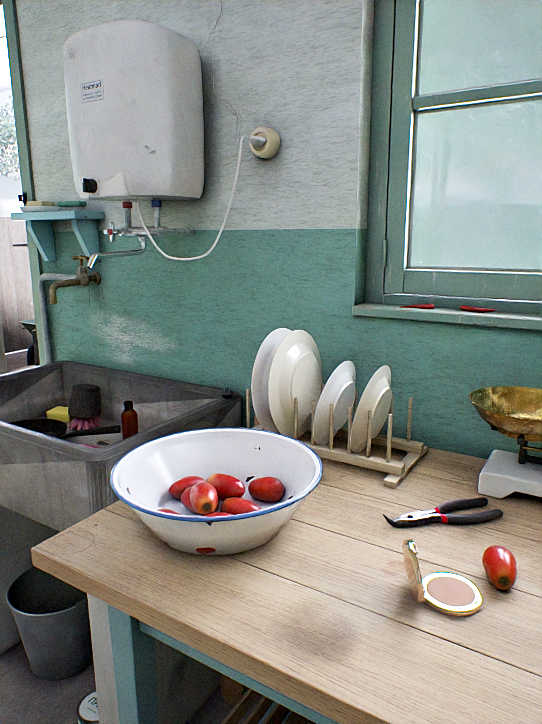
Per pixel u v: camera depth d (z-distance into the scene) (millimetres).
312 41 1161
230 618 652
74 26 1520
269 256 1322
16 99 1693
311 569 745
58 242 1735
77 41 1178
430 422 1183
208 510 817
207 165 1369
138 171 1177
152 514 713
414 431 1207
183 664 1339
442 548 792
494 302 1121
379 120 1176
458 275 1150
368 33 1130
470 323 1084
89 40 1158
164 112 1170
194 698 1396
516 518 873
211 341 1472
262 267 1339
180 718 1353
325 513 893
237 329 1417
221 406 1347
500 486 929
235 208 1348
